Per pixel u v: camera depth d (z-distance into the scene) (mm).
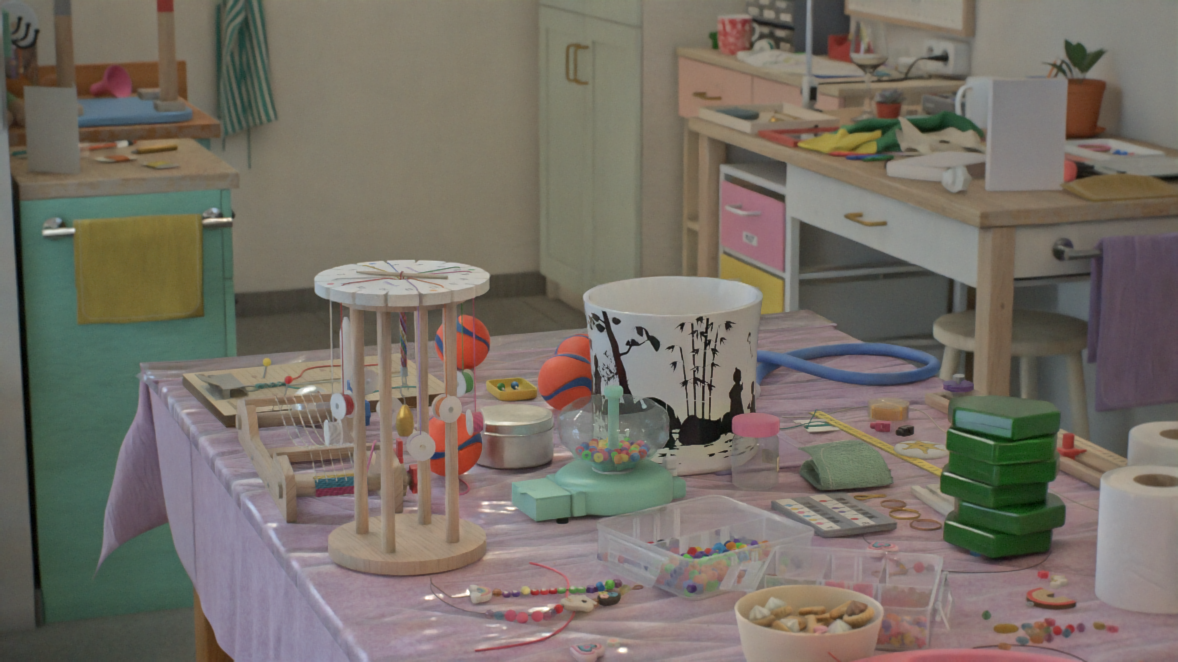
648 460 2217
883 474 2249
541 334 2906
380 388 1982
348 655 1850
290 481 2136
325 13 6441
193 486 2503
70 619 4091
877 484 2242
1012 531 2014
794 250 4575
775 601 1778
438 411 1976
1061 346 4214
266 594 2158
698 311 2412
